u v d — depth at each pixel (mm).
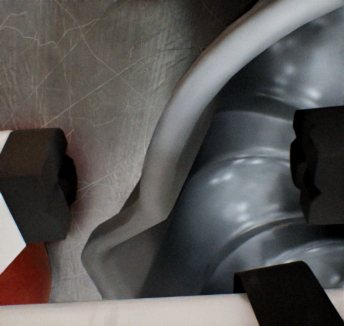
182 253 179
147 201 84
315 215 81
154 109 182
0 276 175
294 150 90
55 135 84
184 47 165
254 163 183
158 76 173
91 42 169
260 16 61
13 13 166
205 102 71
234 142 170
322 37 150
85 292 257
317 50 154
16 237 83
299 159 87
